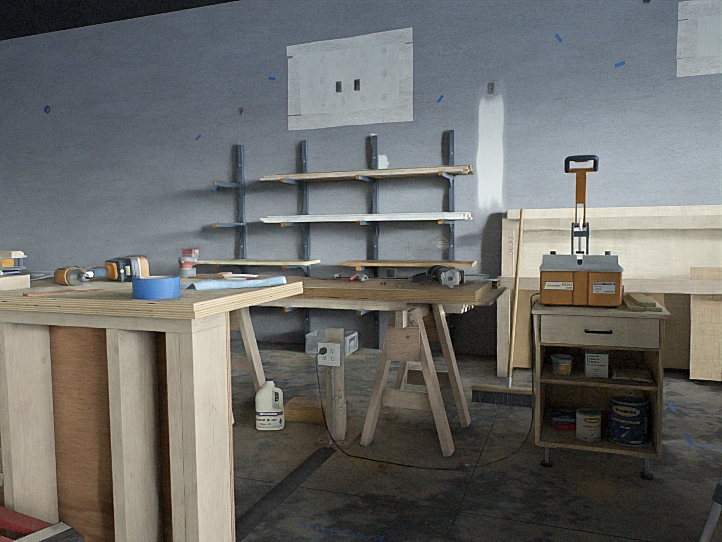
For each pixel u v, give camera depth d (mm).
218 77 5803
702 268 4053
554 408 3020
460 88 4996
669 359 4379
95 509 1670
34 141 6692
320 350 2903
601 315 2519
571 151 4727
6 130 6829
